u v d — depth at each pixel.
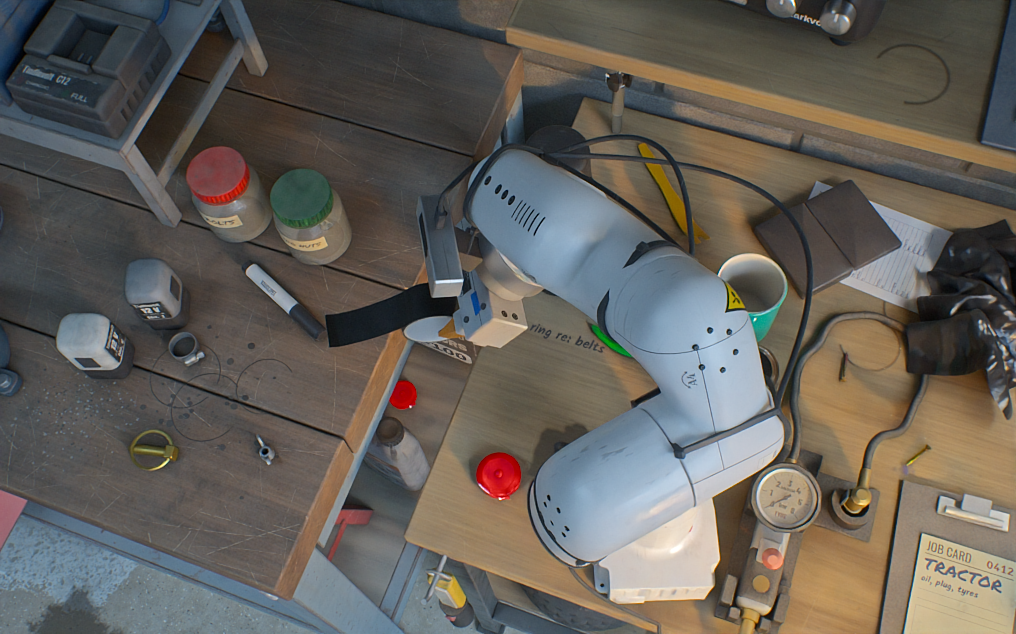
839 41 0.907
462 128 1.284
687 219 0.766
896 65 0.899
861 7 0.846
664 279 0.666
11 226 1.258
